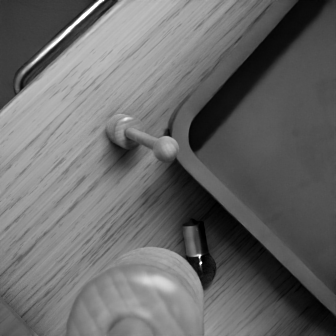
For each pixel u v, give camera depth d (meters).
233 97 0.360
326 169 0.392
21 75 0.408
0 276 0.335
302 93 0.376
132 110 0.344
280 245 0.325
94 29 0.329
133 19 0.335
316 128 0.384
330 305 0.344
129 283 0.074
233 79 0.358
